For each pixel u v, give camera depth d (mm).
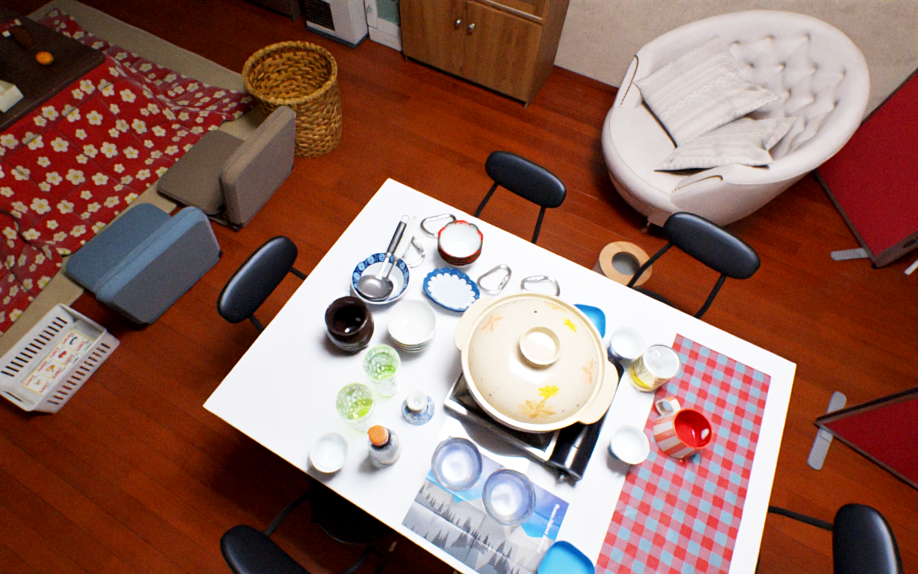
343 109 2504
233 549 938
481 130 2457
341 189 2243
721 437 1043
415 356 1115
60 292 1930
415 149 2380
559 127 2483
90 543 1517
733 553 935
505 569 912
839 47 1655
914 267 2069
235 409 1044
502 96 2587
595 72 2570
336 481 979
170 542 1525
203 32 2782
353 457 1003
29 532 1527
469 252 1201
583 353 900
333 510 1180
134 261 1489
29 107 1914
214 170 2153
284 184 2248
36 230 2005
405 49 2604
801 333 1946
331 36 2772
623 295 1210
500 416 867
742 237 2172
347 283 1204
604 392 896
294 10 2809
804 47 1756
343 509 1180
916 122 1863
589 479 995
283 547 1527
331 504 1186
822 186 2336
